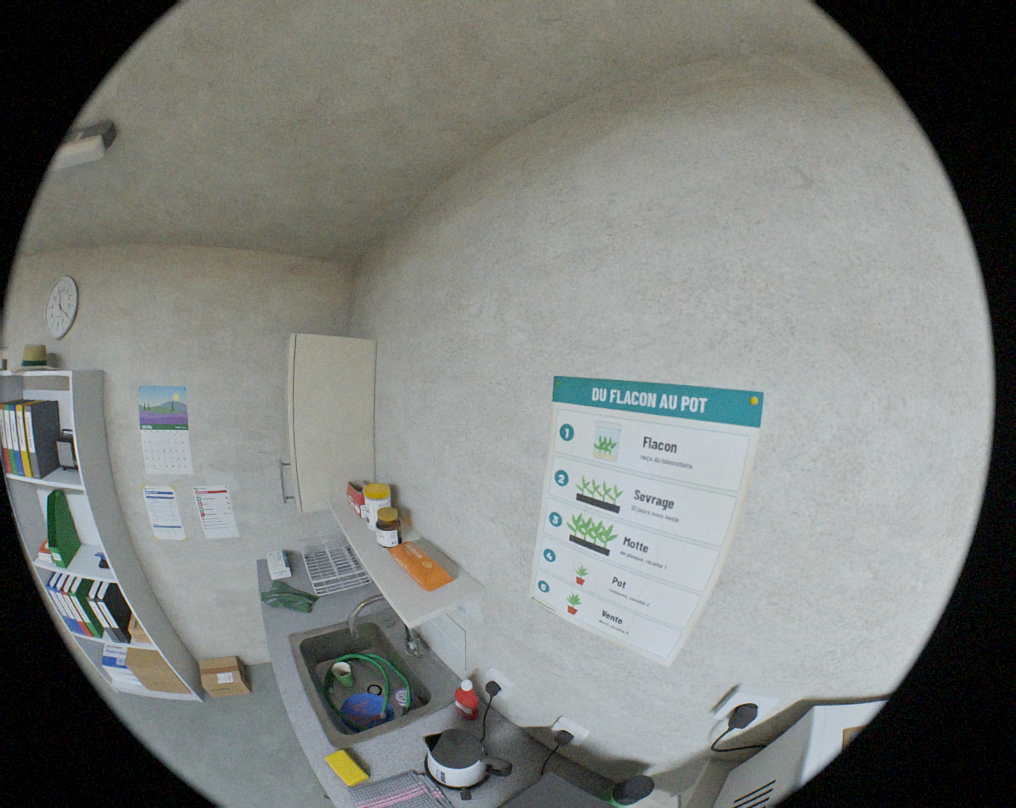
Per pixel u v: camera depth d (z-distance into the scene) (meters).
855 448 0.127
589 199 0.376
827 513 0.144
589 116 0.353
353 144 0.485
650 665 0.264
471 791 0.197
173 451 0.727
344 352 0.896
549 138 0.423
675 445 0.298
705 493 0.264
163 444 0.687
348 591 0.996
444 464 0.651
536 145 0.448
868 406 0.117
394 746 0.318
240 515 0.968
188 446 0.791
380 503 0.726
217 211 0.568
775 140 0.146
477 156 0.582
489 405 0.540
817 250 0.152
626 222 0.336
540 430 0.452
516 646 0.470
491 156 0.548
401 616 0.426
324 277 1.247
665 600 0.276
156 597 0.456
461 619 0.616
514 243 0.496
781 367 0.205
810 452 0.173
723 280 0.250
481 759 0.246
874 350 0.108
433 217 0.726
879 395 0.104
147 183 0.234
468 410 0.586
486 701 0.543
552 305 0.436
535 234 0.459
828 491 0.148
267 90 0.224
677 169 0.267
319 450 0.848
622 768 0.197
